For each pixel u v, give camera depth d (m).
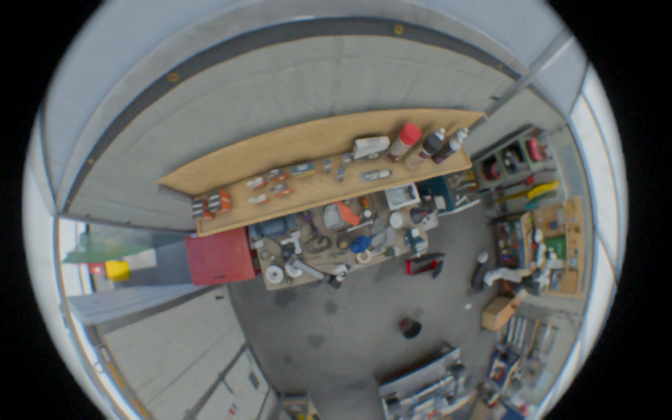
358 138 0.622
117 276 1.637
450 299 2.123
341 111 0.547
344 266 1.220
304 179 0.698
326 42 0.260
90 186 0.235
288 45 0.247
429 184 1.877
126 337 0.368
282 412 1.456
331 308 2.126
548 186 0.913
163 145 0.371
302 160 0.693
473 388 1.556
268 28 0.191
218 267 1.349
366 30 0.231
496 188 2.374
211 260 1.358
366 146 0.580
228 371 1.188
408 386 1.450
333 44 0.267
